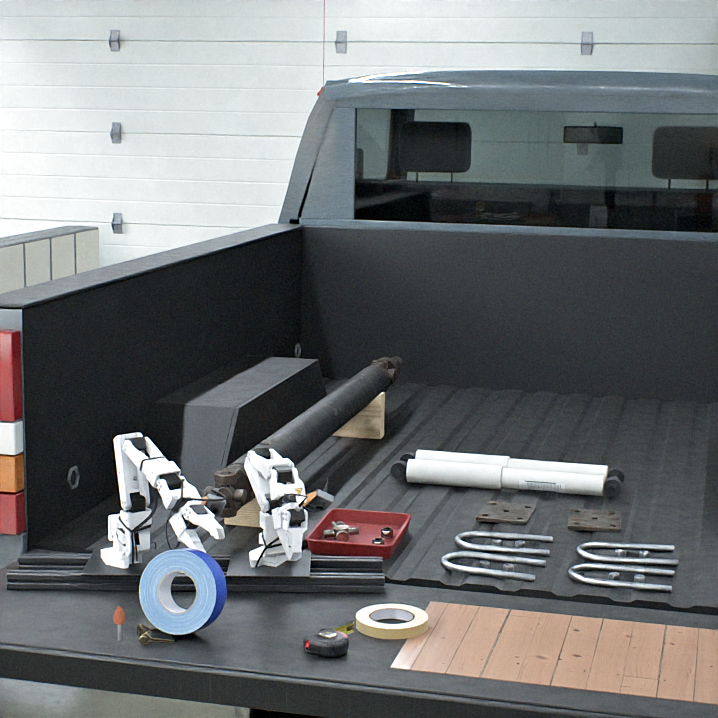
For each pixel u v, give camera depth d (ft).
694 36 25.354
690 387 15.208
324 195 16.112
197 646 8.242
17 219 29.150
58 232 26.933
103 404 11.119
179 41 27.696
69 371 10.505
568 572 9.705
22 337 9.772
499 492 11.631
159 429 11.949
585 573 9.618
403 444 13.180
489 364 15.699
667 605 9.083
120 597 9.024
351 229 15.829
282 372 13.460
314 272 16.015
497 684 7.772
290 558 8.868
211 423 11.885
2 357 9.709
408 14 26.522
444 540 10.289
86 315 10.730
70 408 10.557
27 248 25.392
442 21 26.390
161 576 8.371
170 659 8.047
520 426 13.912
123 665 8.016
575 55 25.908
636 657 8.171
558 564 9.796
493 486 11.608
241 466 10.074
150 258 12.530
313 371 14.011
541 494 11.538
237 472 9.923
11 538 9.974
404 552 10.023
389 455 12.724
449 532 10.480
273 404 12.815
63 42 28.264
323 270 15.985
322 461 12.463
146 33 27.817
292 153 27.503
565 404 14.988
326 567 9.513
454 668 7.973
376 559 9.523
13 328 9.777
